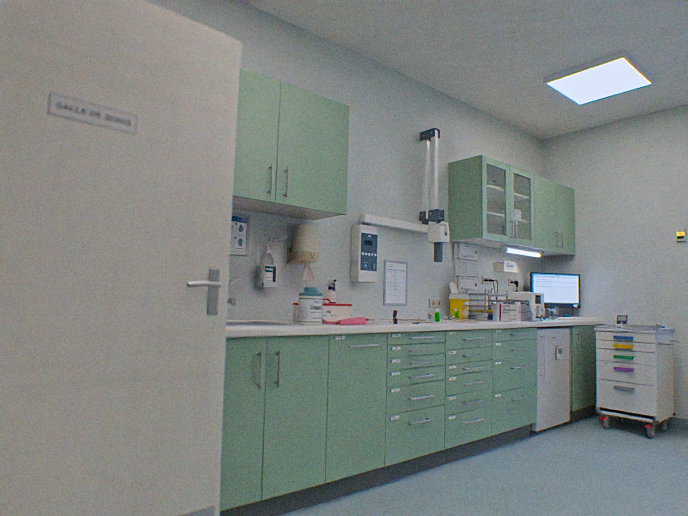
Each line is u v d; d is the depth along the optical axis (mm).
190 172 1708
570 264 4605
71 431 1396
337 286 3081
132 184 1562
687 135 3886
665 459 3005
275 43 2879
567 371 3881
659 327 3709
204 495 1678
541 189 4198
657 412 3465
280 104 2486
